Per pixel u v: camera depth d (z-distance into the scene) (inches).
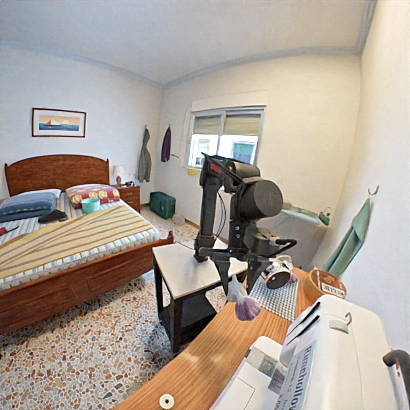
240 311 8.21
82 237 34.77
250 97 59.24
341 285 16.61
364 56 21.81
